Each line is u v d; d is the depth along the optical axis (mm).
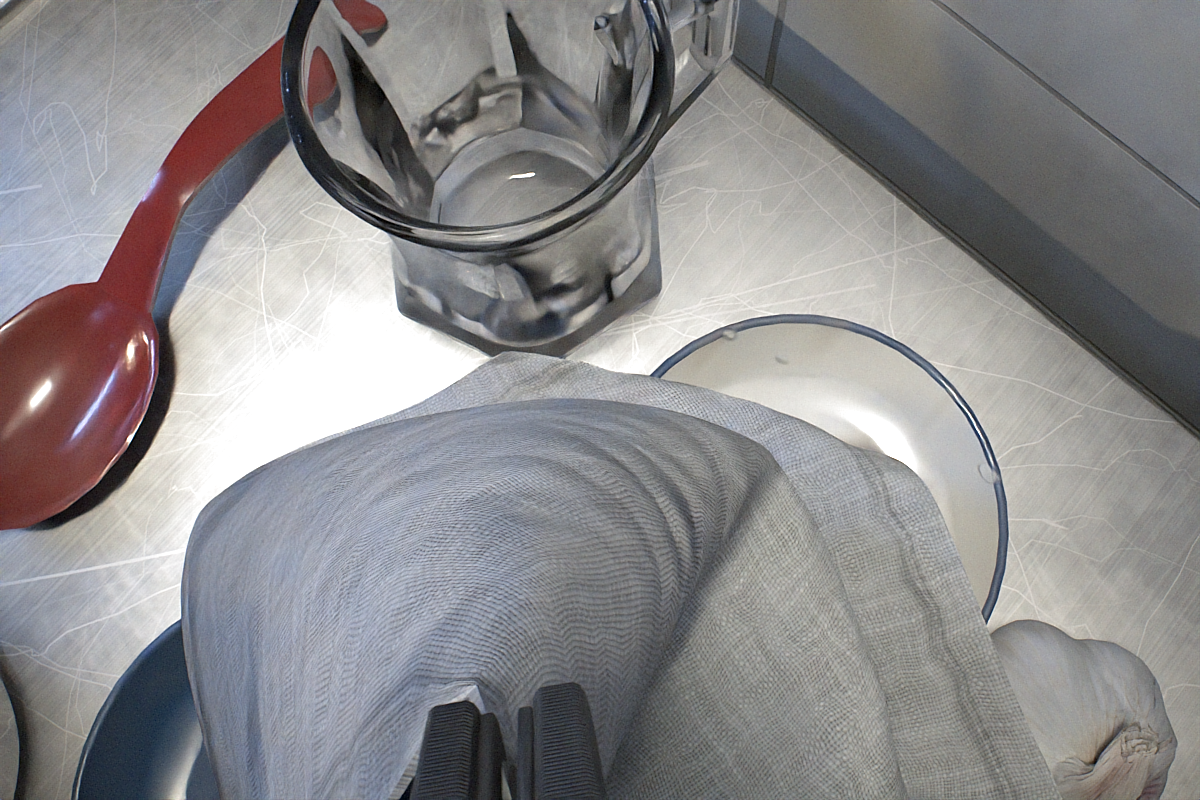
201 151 307
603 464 176
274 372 317
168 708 283
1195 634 309
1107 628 308
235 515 245
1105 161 299
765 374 310
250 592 208
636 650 147
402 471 179
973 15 290
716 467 218
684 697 252
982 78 308
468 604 120
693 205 334
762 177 336
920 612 273
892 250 332
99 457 301
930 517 276
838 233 333
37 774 289
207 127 310
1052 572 311
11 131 331
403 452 194
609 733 133
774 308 327
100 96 335
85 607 300
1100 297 353
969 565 296
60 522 305
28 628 298
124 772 277
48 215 326
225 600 225
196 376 316
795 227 333
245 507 243
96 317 311
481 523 140
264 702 189
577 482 163
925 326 327
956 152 347
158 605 301
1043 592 310
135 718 279
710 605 255
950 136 342
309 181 331
